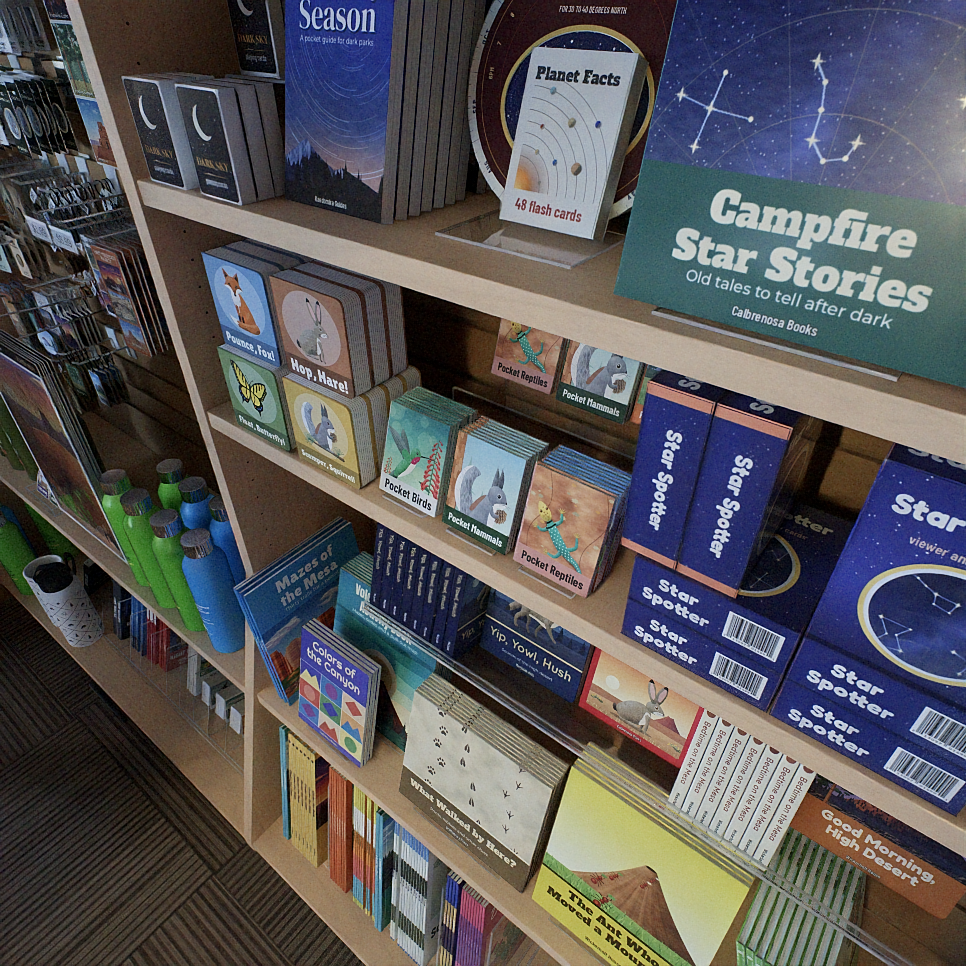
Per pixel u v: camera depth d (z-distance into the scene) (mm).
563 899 843
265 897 1337
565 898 841
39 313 1522
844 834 671
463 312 804
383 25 487
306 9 526
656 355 399
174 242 732
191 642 1248
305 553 1059
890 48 304
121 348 1486
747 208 359
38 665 1788
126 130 653
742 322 379
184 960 1251
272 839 1304
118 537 1272
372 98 512
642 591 516
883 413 334
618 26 471
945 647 385
